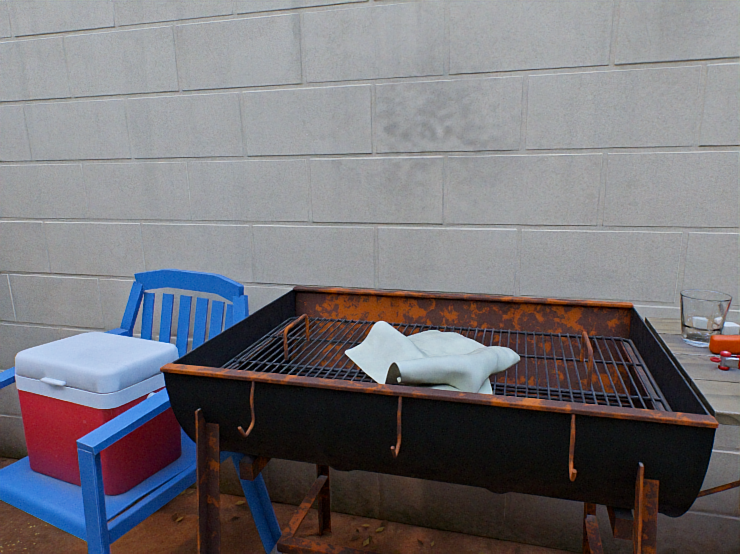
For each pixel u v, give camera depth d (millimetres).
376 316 1414
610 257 1381
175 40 1568
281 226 1610
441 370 922
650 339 1057
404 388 823
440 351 1142
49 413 1238
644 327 1110
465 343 1169
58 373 1201
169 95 1614
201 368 918
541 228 1412
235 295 1456
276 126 1542
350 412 863
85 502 1059
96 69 1657
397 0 1379
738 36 1200
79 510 1167
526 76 1338
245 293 1697
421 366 915
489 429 800
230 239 1667
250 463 1094
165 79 1602
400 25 1390
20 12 1683
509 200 1415
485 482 895
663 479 768
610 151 1326
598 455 774
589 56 1289
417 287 1537
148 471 1277
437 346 1158
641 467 751
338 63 1455
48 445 1263
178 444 1364
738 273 1310
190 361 1009
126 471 1215
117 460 1195
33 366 1234
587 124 1324
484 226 1451
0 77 1759
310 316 1464
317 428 890
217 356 1101
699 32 1218
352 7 1413
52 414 1234
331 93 1477
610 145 1321
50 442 1257
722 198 1283
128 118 1670
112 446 1184
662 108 1273
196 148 1627
